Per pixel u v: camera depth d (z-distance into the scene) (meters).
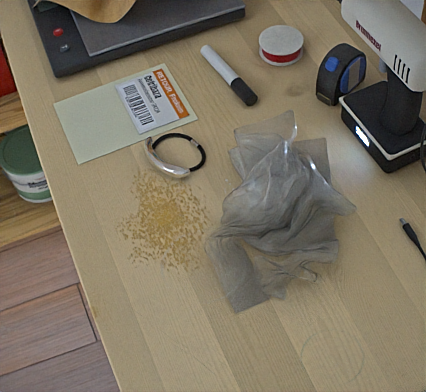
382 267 0.809
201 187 0.892
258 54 1.023
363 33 0.795
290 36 1.009
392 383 0.727
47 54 1.022
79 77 1.021
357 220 0.849
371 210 0.855
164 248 0.844
